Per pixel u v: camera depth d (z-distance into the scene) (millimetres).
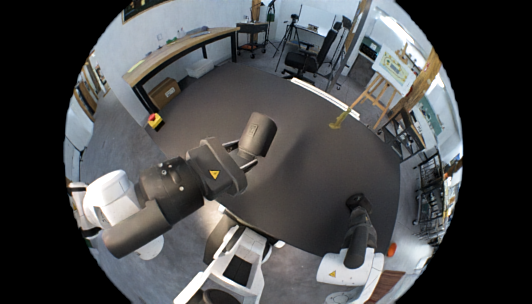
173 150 462
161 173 116
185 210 127
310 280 724
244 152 238
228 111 573
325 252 335
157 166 123
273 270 788
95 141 1005
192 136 499
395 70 787
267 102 620
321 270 132
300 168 479
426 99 1052
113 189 58
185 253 762
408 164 1465
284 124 565
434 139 1106
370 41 1475
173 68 1303
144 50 666
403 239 767
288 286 698
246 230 438
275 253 870
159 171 117
